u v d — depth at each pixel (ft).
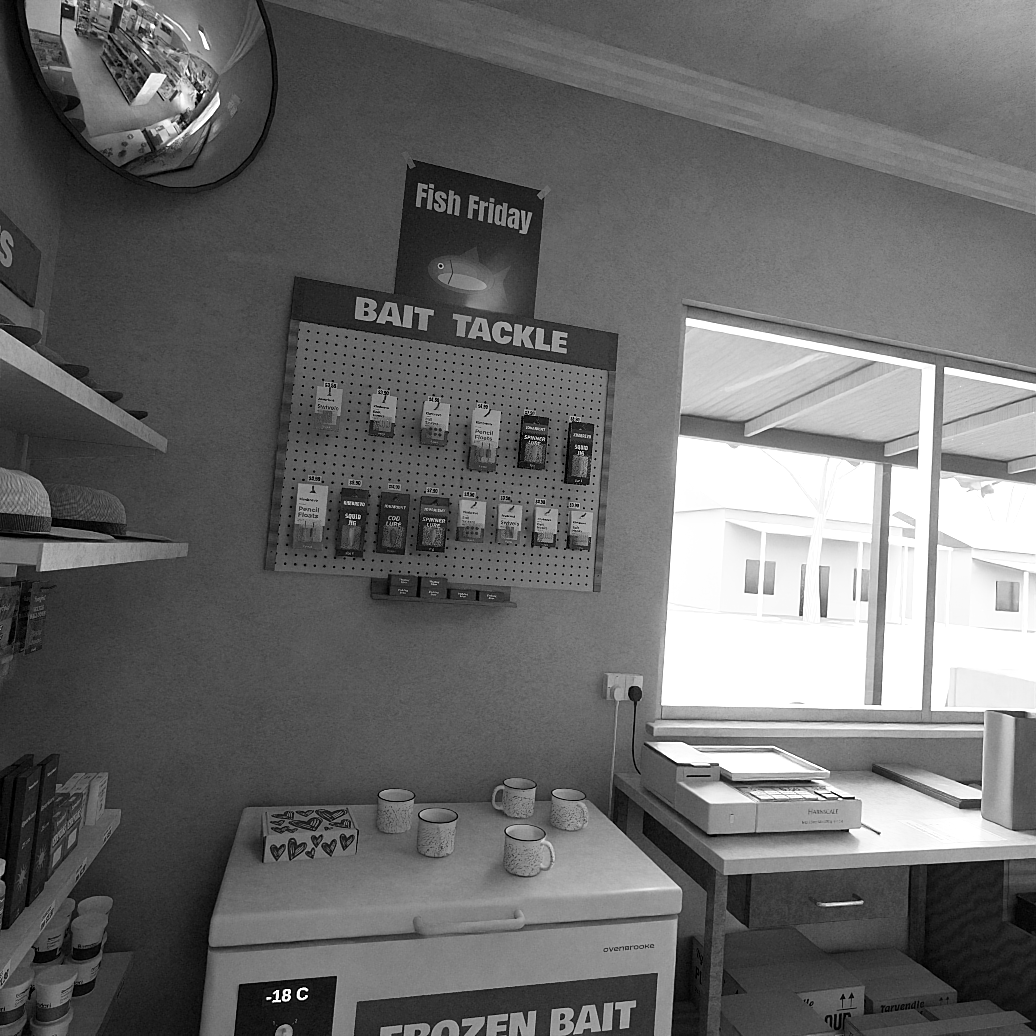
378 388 6.328
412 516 6.366
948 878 7.491
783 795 5.603
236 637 5.959
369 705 6.242
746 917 5.075
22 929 3.571
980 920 7.103
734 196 7.521
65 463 5.656
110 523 4.424
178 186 5.616
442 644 6.447
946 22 6.293
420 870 4.790
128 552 3.729
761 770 6.107
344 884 4.509
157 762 5.753
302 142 6.281
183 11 4.946
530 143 6.892
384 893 4.432
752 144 7.612
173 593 5.838
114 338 5.793
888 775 7.402
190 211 5.997
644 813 6.702
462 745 6.460
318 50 6.354
